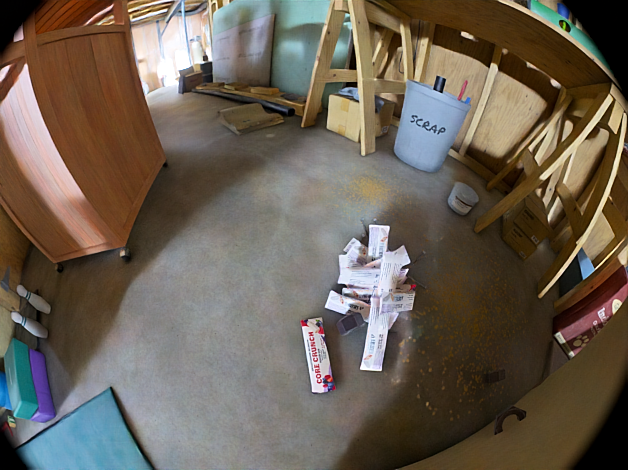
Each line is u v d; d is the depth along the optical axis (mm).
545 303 359
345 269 383
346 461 218
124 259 446
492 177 766
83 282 404
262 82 1535
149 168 607
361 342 369
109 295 394
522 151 491
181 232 535
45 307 288
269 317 401
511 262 477
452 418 240
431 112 561
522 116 470
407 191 667
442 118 552
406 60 668
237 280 450
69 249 381
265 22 1064
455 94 729
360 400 297
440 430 229
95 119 278
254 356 350
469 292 423
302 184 666
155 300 404
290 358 351
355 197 631
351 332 382
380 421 266
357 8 378
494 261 482
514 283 426
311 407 292
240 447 233
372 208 602
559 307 311
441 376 306
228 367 332
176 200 623
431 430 234
